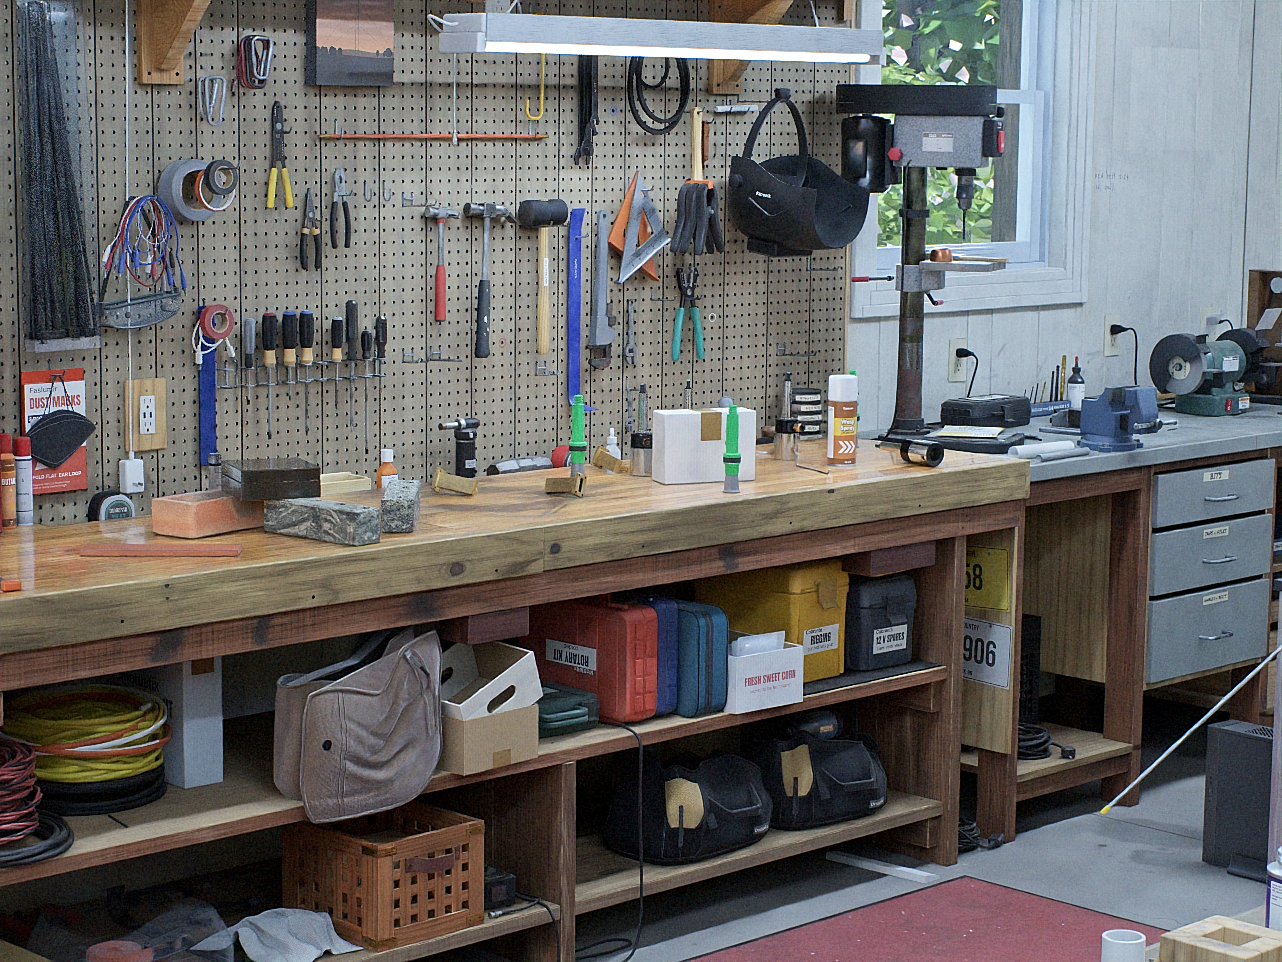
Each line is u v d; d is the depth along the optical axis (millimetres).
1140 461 6412
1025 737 6392
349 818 4793
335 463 5550
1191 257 7689
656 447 5629
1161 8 7456
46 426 5014
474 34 5266
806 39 5919
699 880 5496
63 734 4639
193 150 5221
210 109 5218
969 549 6223
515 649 5101
